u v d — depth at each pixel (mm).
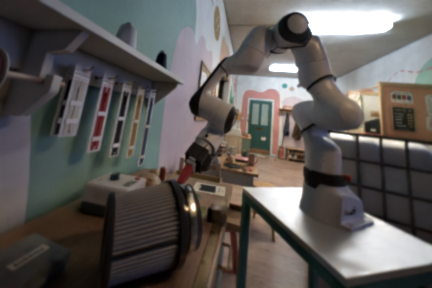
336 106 557
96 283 285
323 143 603
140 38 795
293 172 4620
